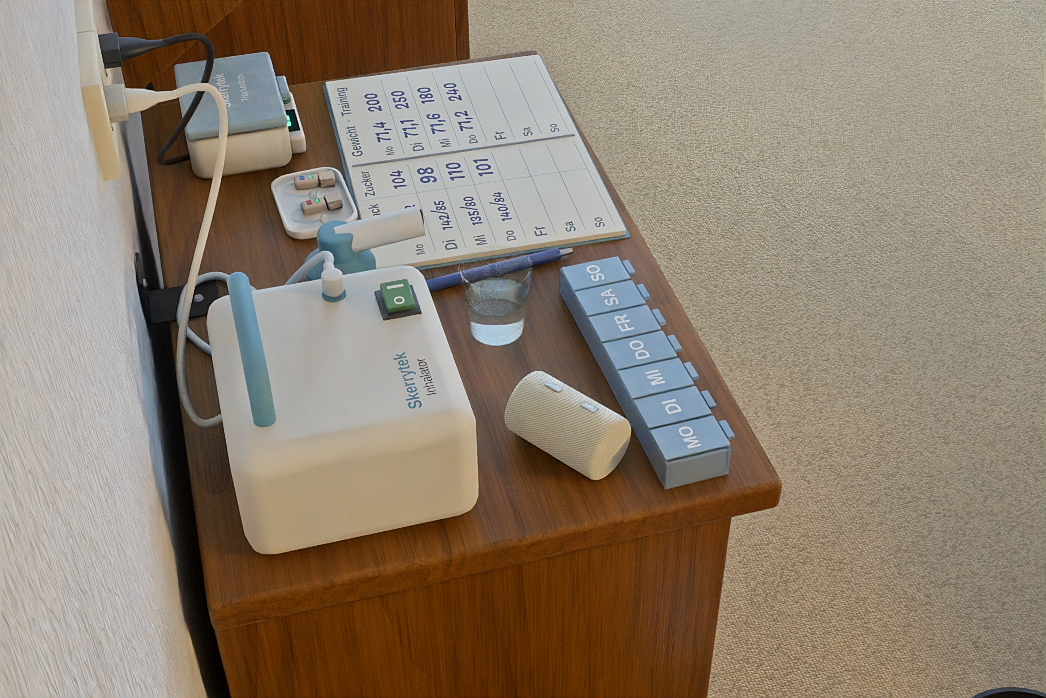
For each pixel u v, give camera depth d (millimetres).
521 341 1032
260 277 1092
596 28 3014
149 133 1247
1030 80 2840
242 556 880
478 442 954
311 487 835
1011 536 1933
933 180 2577
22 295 451
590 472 906
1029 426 2094
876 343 2238
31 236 500
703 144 2672
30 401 426
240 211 1158
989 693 1013
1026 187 2558
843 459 2046
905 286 2346
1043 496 1989
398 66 1963
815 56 2918
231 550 884
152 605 685
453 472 860
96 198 813
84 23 915
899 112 2753
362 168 1192
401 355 879
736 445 950
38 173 556
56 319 525
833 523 1953
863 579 1879
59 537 432
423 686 977
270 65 1233
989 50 2931
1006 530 1941
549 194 1162
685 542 953
